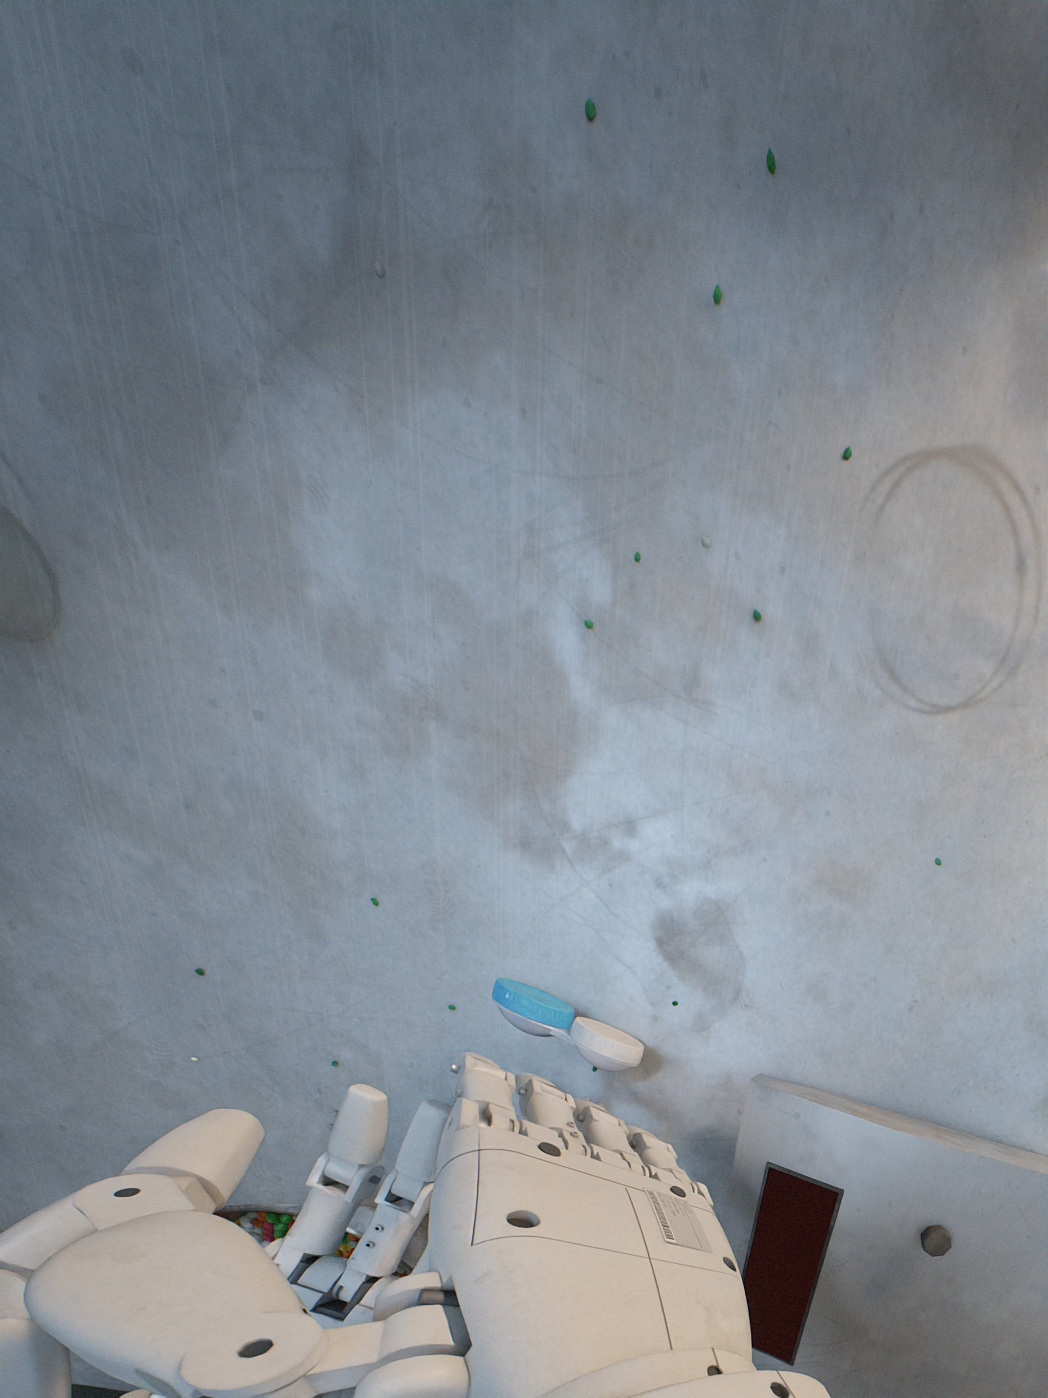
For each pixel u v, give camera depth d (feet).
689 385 0.526
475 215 0.476
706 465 0.549
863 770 0.667
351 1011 0.743
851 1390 0.820
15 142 0.445
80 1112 0.775
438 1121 0.561
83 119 0.443
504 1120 0.438
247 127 0.450
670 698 0.625
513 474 0.543
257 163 0.457
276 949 0.705
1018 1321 0.785
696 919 0.725
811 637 0.611
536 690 0.614
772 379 0.528
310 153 0.457
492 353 0.509
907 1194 0.682
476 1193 0.340
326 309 0.492
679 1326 0.363
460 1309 0.313
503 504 0.551
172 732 0.607
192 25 0.429
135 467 0.523
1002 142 0.479
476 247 0.483
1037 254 0.507
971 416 0.548
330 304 0.491
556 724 0.628
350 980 0.727
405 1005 0.745
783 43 0.450
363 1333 0.285
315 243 0.476
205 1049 0.751
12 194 0.455
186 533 0.544
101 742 0.607
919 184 0.485
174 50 0.433
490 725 0.624
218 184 0.460
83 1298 0.243
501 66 0.446
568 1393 0.267
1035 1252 0.734
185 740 0.611
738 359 0.521
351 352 0.503
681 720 0.634
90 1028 0.729
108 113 0.443
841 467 0.556
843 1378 0.808
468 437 0.530
